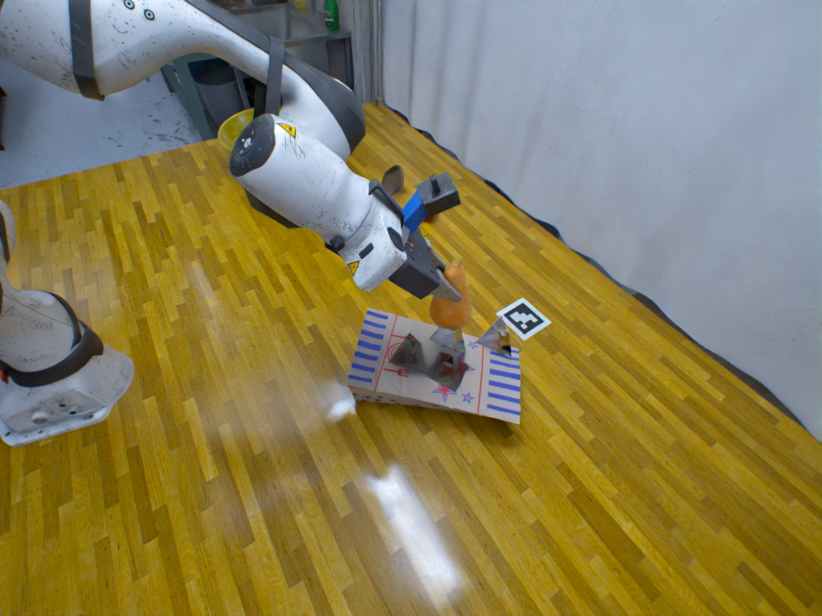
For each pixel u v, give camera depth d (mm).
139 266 968
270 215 448
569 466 688
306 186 378
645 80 751
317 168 379
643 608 563
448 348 726
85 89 350
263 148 358
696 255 815
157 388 761
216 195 1164
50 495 635
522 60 976
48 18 307
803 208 634
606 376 807
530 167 1071
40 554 584
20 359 595
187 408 736
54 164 2487
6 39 310
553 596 569
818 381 714
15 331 551
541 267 1007
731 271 760
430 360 708
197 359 805
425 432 720
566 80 885
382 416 737
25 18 302
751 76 620
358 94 1887
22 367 611
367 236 433
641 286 947
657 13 703
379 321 744
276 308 896
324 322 874
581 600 567
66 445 686
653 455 705
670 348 856
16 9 298
